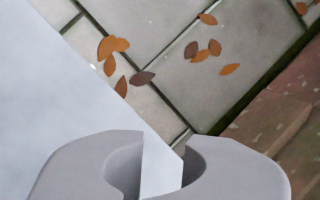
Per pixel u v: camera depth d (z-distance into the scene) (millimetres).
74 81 341
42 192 164
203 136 237
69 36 1276
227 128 1522
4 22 312
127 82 1375
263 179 181
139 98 1402
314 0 1592
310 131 1374
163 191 393
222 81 1507
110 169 196
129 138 221
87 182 172
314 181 1281
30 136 337
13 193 341
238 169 188
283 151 1394
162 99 1442
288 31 1569
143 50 1373
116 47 1335
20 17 315
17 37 318
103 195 165
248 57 1527
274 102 1496
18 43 319
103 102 354
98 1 1286
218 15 1447
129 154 210
